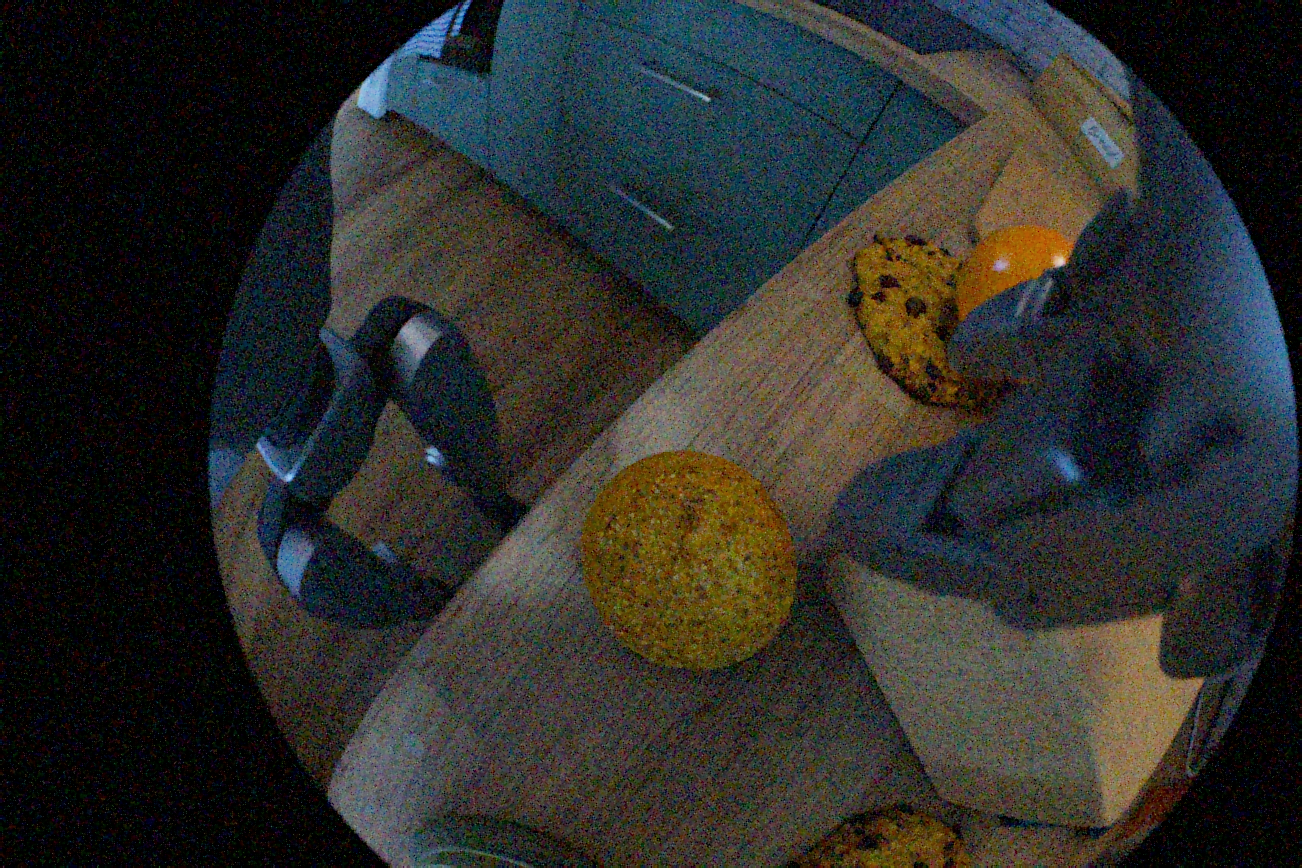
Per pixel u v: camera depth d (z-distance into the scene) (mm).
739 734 176
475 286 1157
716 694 179
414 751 136
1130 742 98
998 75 526
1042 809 119
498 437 597
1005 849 181
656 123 748
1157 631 112
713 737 173
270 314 157
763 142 674
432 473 996
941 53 478
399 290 1090
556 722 159
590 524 167
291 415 247
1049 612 63
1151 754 99
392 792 123
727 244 894
